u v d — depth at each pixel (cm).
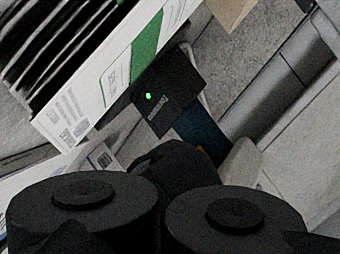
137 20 24.8
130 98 61.5
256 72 79.6
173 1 27.5
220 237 5.2
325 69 72.2
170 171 7.4
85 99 27.1
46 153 45.2
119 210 5.8
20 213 5.8
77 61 23.4
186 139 61.0
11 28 23.3
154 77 58.7
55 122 26.2
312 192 78.7
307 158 77.2
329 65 71.5
